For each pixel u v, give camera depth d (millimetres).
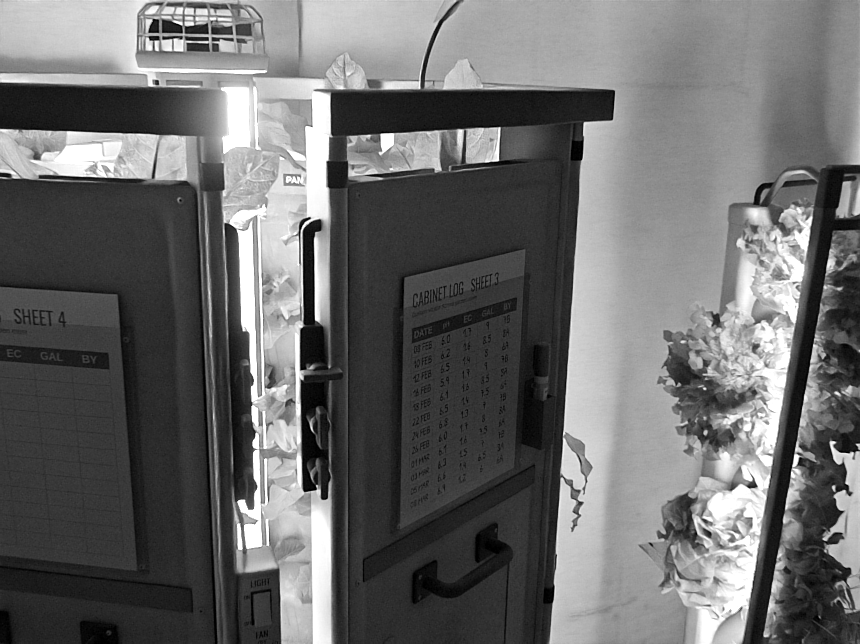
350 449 904
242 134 1196
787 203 2512
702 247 2450
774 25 2351
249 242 1238
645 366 2485
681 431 1809
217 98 739
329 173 806
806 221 1741
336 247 824
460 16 2058
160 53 1127
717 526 1888
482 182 991
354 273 862
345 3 1962
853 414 1736
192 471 859
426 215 933
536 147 1113
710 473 2006
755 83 2376
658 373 2506
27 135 1406
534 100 996
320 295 871
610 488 2550
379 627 1002
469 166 1030
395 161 1397
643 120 2289
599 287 2369
